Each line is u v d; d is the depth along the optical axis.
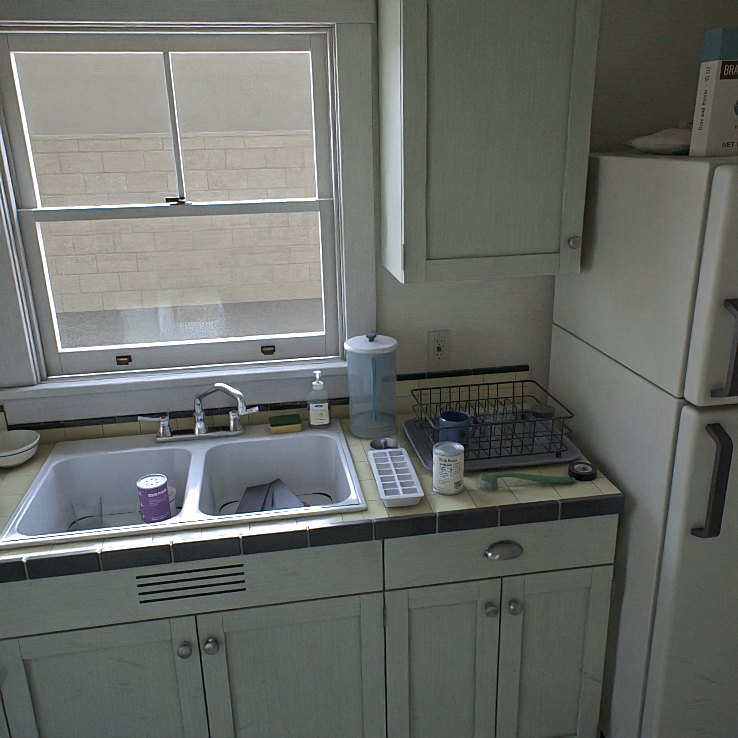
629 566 1.802
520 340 2.242
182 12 1.779
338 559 1.654
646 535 1.708
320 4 1.823
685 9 1.999
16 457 1.902
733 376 1.393
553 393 2.192
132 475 2.006
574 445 1.938
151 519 1.835
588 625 1.840
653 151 1.753
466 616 1.778
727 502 1.559
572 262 1.845
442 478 1.719
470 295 2.167
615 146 2.091
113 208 1.969
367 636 1.738
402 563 1.687
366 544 1.654
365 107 1.924
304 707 1.786
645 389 1.661
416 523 1.631
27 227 1.949
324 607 1.691
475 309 2.184
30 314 1.995
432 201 1.742
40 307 2.022
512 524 1.674
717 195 1.357
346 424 2.164
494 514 1.657
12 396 1.991
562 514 1.688
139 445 2.026
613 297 1.778
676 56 2.036
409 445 2.009
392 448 1.988
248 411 2.073
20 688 1.626
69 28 1.790
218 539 1.563
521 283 2.181
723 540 1.592
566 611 1.824
